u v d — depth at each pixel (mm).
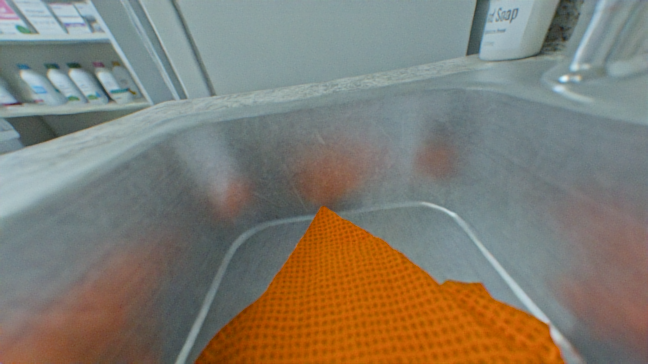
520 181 218
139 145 225
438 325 191
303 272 260
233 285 276
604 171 160
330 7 471
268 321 206
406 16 486
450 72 342
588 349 184
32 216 148
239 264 301
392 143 315
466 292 210
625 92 171
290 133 302
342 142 311
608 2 182
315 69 523
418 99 290
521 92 214
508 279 241
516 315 186
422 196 348
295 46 500
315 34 491
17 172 202
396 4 476
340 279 241
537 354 173
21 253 142
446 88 276
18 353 137
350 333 196
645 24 181
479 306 199
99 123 1719
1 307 134
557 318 202
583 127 169
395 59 523
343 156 320
